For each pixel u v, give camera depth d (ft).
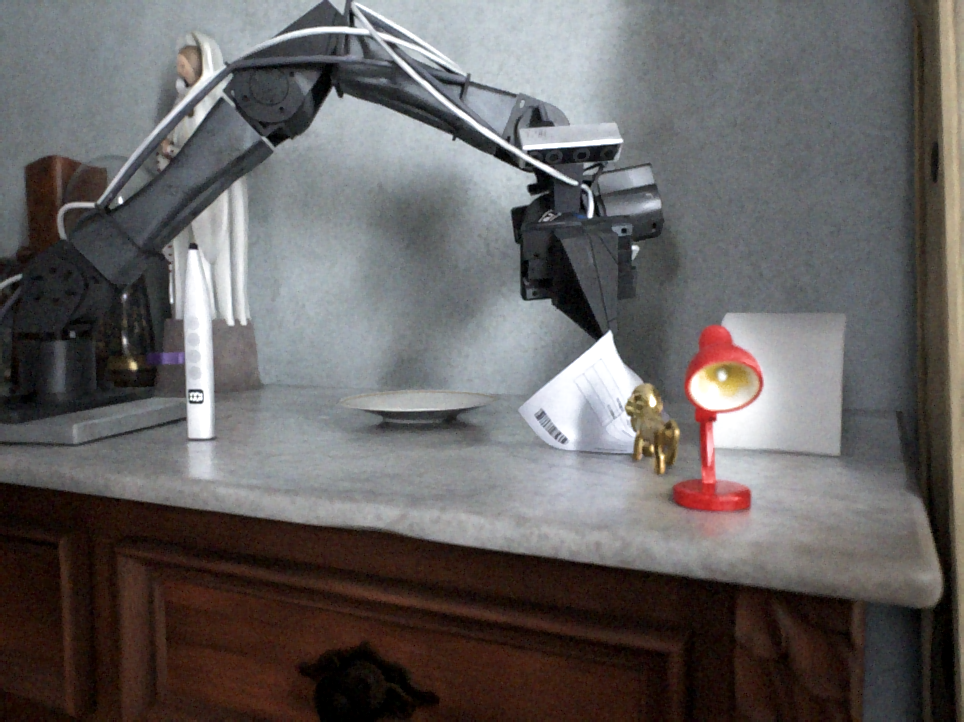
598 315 2.137
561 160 2.327
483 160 3.334
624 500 1.514
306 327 3.791
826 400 1.943
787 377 2.004
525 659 1.561
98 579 2.093
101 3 4.225
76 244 2.388
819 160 2.781
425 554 1.652
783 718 1.310
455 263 3.424
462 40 3.337
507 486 1.639
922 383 2.022
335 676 1.635
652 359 3.084
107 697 2.110
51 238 3.941
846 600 1.267
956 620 1.455
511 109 2.468
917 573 1.130
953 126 1.649
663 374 3.070
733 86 2.887
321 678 1.655
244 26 3.826
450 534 1.450
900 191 2.681
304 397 3.231
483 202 3.347
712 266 2.963
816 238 2.803
